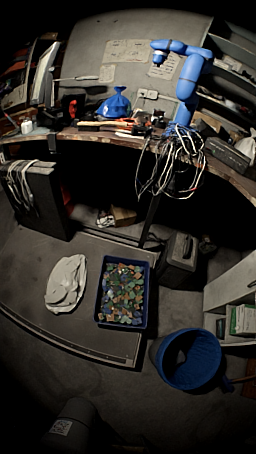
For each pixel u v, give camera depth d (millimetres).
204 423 462
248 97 647
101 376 669
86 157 1503
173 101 905
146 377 725
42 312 679
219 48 282
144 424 462
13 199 678
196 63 243
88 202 1445
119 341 714
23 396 327
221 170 526
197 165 511
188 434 385
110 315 754
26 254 837
